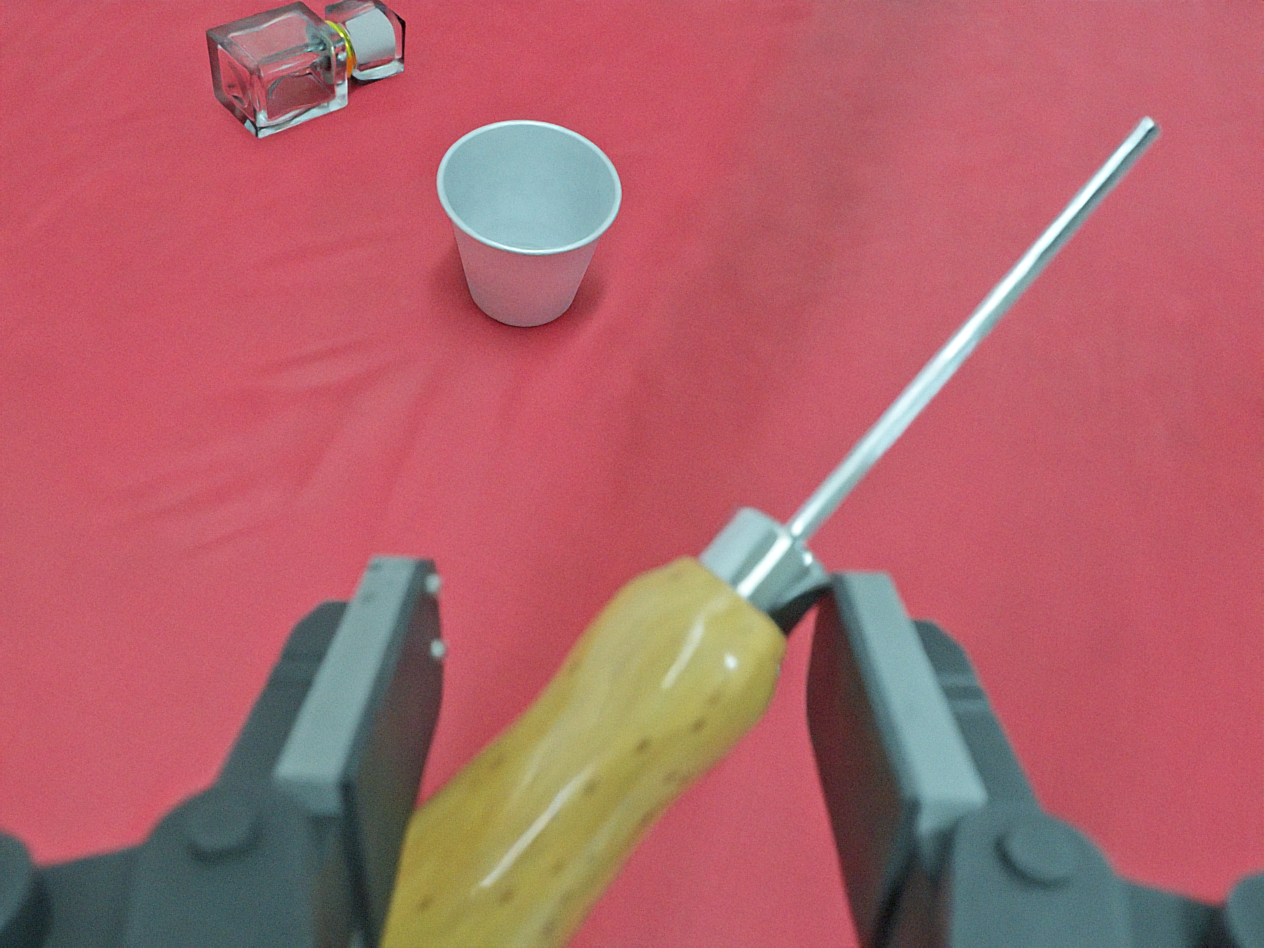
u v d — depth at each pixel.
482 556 0.353
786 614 0.102
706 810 0.319
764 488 0.383
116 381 0.368
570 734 0.098
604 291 0.421
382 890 0.089
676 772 0.098
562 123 0.468
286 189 0.425
